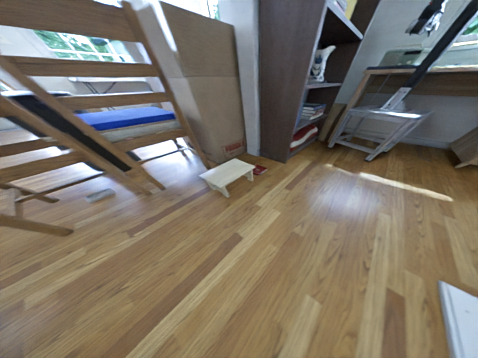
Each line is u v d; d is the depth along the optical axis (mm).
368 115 975
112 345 361
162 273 495
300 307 419
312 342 363
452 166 1087
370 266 510
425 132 1357
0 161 1197
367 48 1188
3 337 373
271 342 363
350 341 364
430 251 553
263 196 819
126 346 359
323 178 965
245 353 349
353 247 568
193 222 672
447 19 901
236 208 744
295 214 708
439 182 920
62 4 327
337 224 658
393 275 486
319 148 1385
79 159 540
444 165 1100
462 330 370
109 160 937
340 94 1530
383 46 1132
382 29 1077
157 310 415
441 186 886
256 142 1109
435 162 1140
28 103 608
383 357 343
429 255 540
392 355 345
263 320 397
